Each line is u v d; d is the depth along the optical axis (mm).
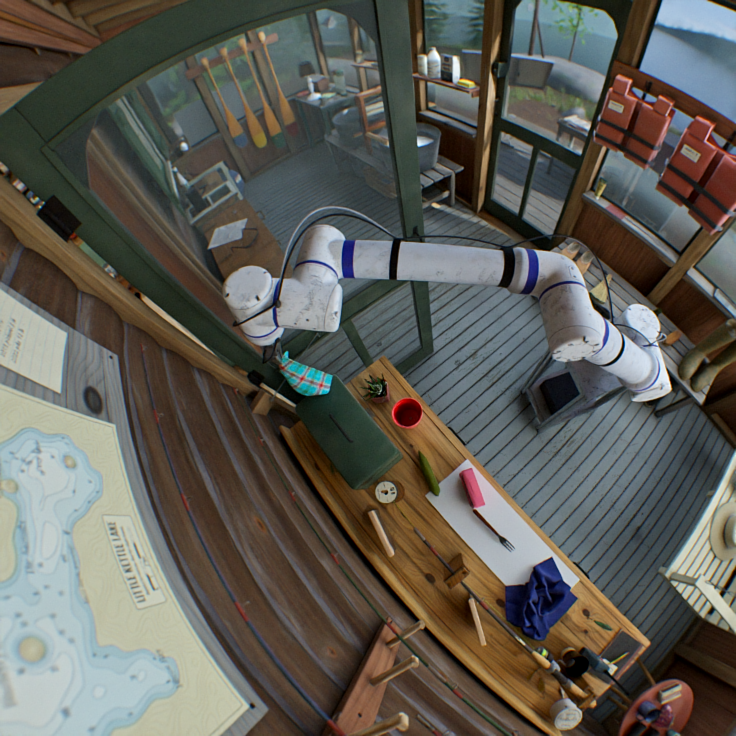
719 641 990
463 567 739
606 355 683
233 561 381
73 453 200
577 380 1220
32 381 174
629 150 1171
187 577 275
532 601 830
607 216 1645
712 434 1791
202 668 174
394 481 1002
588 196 1635
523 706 646
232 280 478
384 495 849
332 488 1007
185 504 331
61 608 94
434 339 2147
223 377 845
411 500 991
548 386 1722
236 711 159
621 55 862
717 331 1307
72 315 309
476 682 678
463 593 860
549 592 837
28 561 90
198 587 282
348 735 218
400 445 1100
